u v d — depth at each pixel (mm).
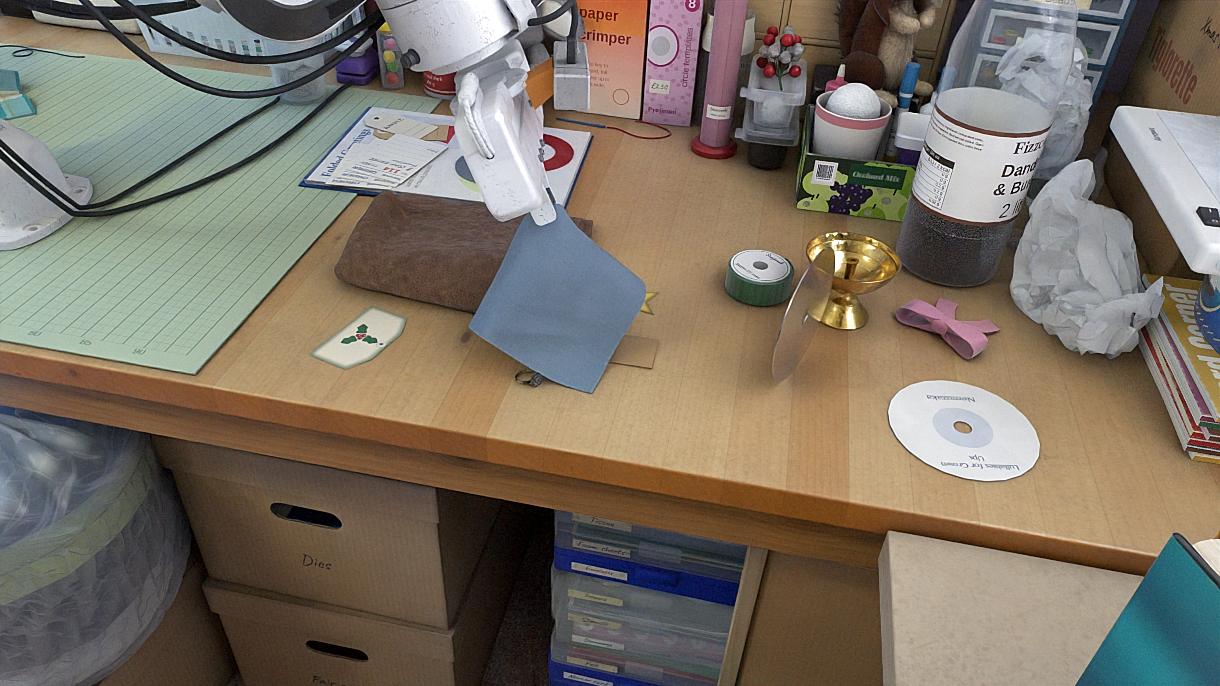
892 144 1076
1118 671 407
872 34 1029
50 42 1330
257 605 1166
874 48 1034
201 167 1037
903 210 1000
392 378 761
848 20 1062
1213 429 706
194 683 1255
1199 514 676
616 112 1199
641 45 1138
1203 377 728
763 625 936
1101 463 715
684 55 1130
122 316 809
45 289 836
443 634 1124
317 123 1142
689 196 1036
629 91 1177
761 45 1166
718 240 962
